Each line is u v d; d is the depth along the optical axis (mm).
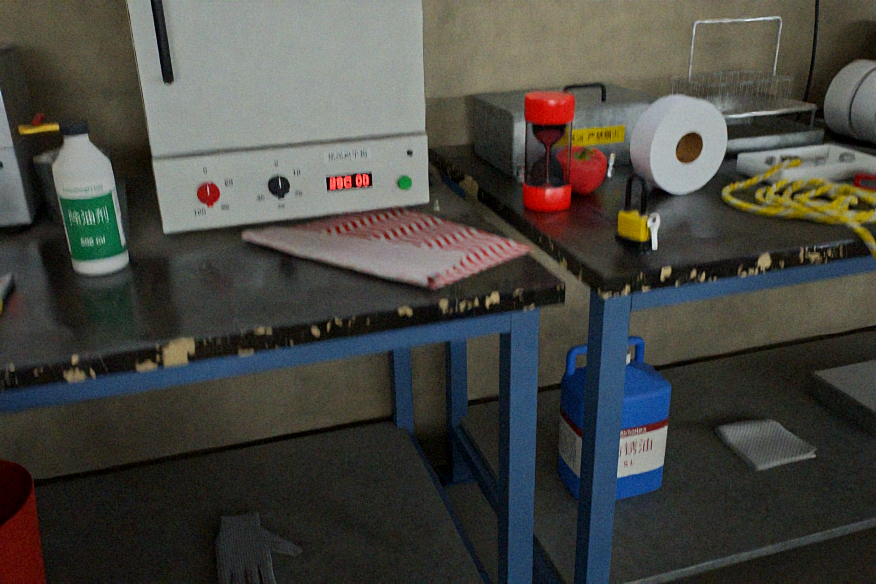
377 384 1842
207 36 1063
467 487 1895
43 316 919
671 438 1744
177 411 1721
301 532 1494
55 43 1393
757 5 1766
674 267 1009
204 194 1131
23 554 1218
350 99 1150
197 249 1115
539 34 1644
